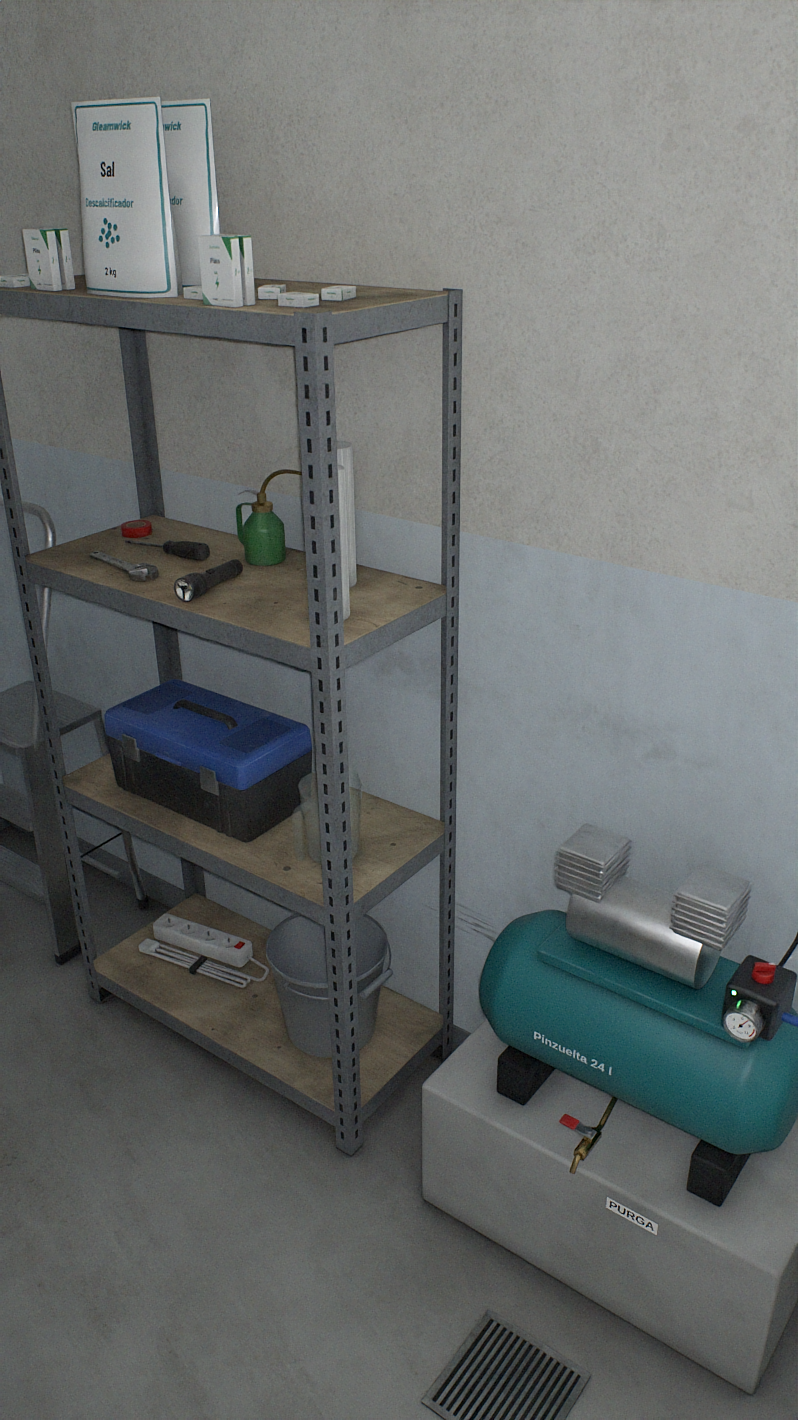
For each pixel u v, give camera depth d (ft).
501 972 6.091
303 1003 7.336
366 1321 6.207
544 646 6.294
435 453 6.258
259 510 6.760
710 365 5.143
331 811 6.077
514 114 5.260
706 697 5.792
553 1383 5.869
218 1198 6.960
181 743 7.044
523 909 7.148
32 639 7.252
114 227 5.621
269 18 5.865
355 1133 7.197
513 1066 6.261
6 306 6.185
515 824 6.921
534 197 5.354
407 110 5.585
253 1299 6.333
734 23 4.553
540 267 5.469
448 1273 6.475
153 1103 7.669
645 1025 5.640
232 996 8.167
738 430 5.176
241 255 5.219
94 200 5.659
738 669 5.624
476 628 6.540
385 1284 6.414
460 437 6.095
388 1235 6.710
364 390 6.394
